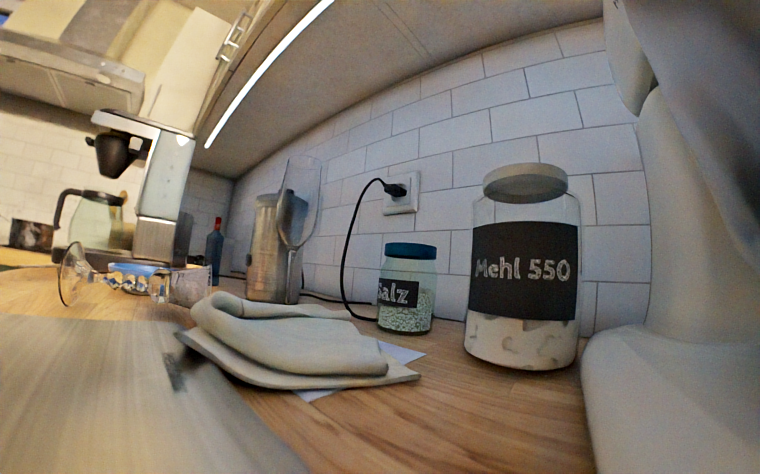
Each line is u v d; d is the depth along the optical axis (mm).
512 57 349
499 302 163
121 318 152
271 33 390
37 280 158
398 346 220
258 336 129
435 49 420
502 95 361
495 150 365
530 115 327
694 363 51
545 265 148
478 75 395
